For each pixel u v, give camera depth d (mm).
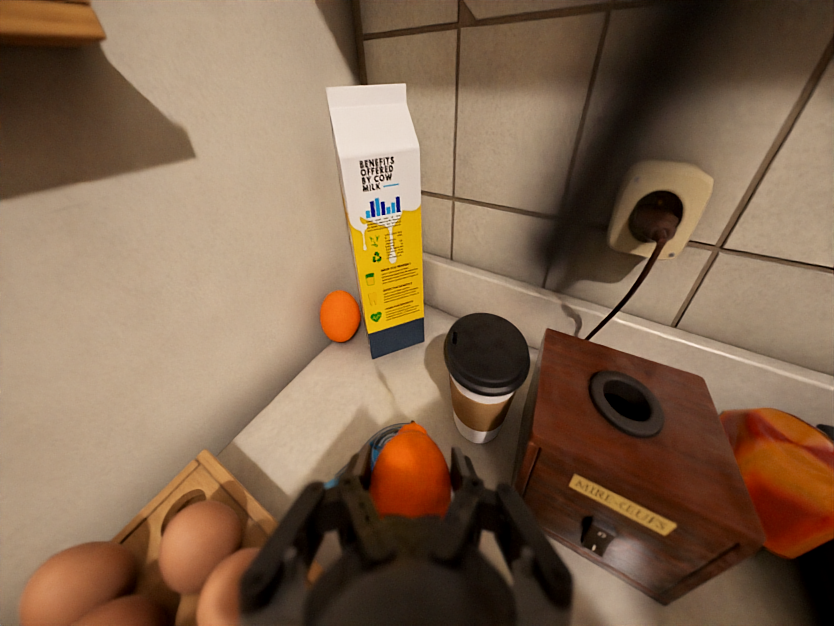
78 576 161
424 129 362
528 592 106
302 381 366
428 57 321
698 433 183
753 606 203
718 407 299
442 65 316
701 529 155
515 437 302
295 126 315
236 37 247
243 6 246
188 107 229
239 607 94
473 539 133
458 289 423
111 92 191
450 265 416
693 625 197
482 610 69
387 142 271
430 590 68
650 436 181
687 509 154
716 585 212
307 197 350
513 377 229
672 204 242
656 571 190
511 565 132
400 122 282
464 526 118
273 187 308
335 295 388
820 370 257
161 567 166
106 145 194
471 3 277
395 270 335
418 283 358
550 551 114
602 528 188
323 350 407
